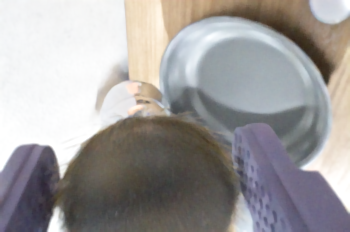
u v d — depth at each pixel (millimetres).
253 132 91
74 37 373
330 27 276
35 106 363
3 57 303
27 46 322
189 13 356
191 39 349
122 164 75
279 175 73
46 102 375
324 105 281
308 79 305
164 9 373
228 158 93
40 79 354
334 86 303
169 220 79
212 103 404
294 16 290
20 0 295
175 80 396
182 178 79
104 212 78
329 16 264
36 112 368
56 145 419
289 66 316
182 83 402
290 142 359
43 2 318
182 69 389
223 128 415
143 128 82
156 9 380
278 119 359
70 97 407
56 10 335
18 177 78
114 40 438
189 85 404
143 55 436
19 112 346
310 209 62
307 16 283
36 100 361
